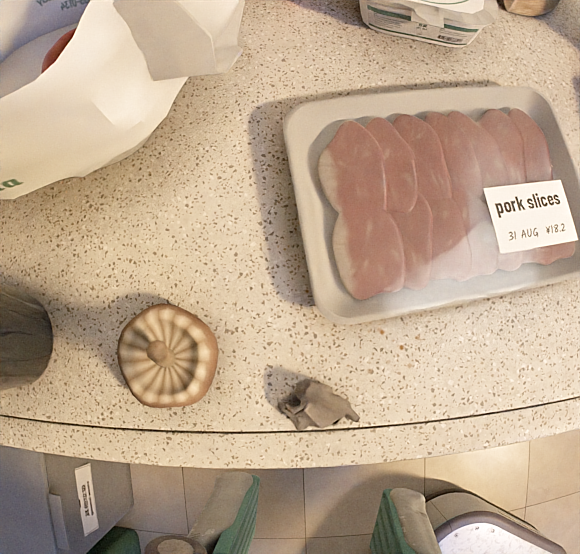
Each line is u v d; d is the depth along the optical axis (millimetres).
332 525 994
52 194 283
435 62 287
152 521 1013
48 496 613
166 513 1017
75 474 738
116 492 921
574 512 946
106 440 252
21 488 609
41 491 608
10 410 258
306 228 246
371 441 245
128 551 912
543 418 240
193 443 250
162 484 1032
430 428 245
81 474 760
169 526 1010
